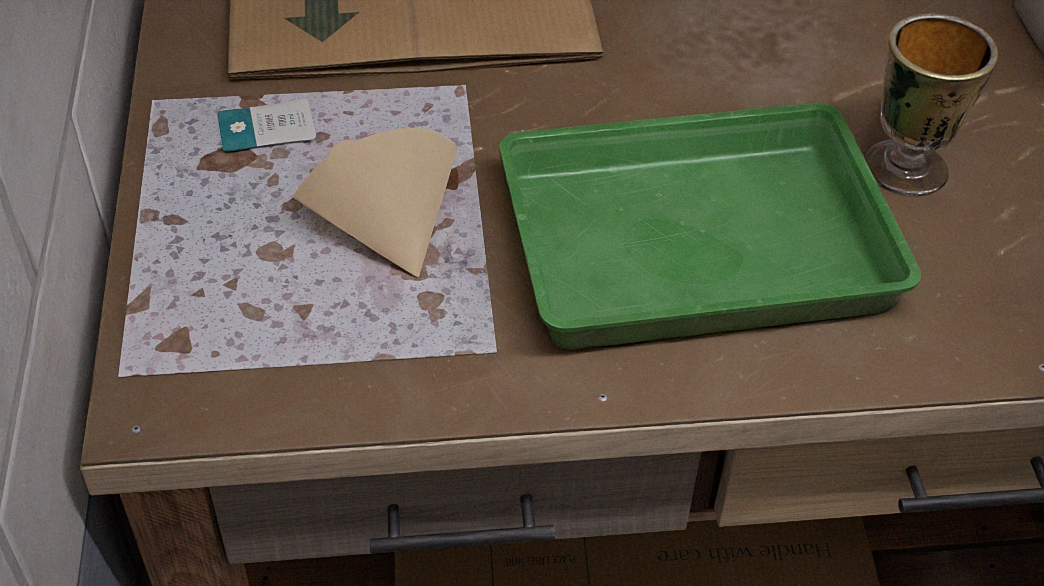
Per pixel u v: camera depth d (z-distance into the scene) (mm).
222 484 1050
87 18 1219
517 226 1193
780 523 1666
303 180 1224
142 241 1169
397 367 1084
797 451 1132
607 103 1308
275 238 1174
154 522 1131
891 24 1402
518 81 1327
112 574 1178
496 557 1626
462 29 1350
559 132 1210
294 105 1286
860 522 1670
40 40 1045
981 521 1806
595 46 1344
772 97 1319
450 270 1154
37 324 986
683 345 1106
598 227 1189
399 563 1617
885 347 1109
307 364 1082
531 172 1227
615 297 1134
